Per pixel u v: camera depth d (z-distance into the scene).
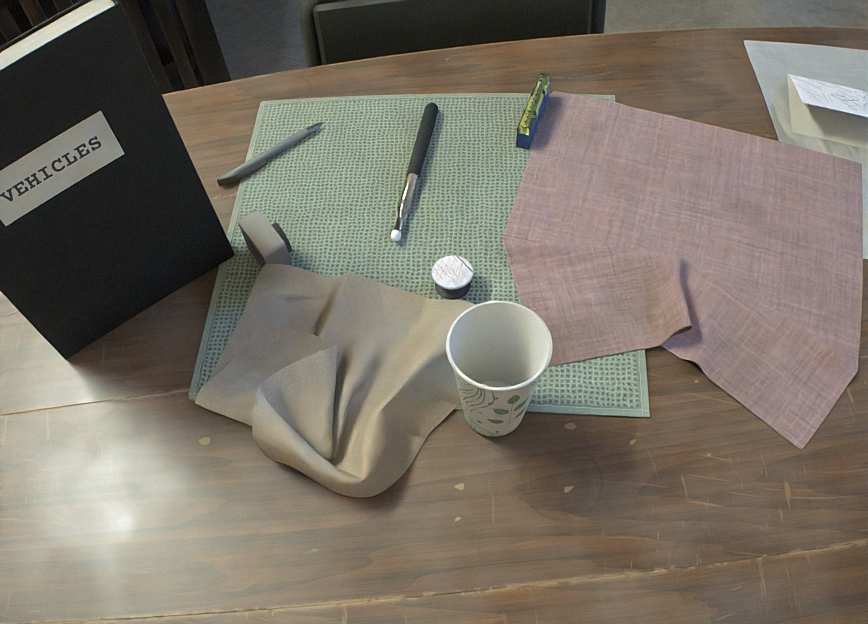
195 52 1.470
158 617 0.599
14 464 0.680
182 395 0.685
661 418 0.610
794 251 0.658
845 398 0.592
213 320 0.712
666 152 0.728
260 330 0.697
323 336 0.671
